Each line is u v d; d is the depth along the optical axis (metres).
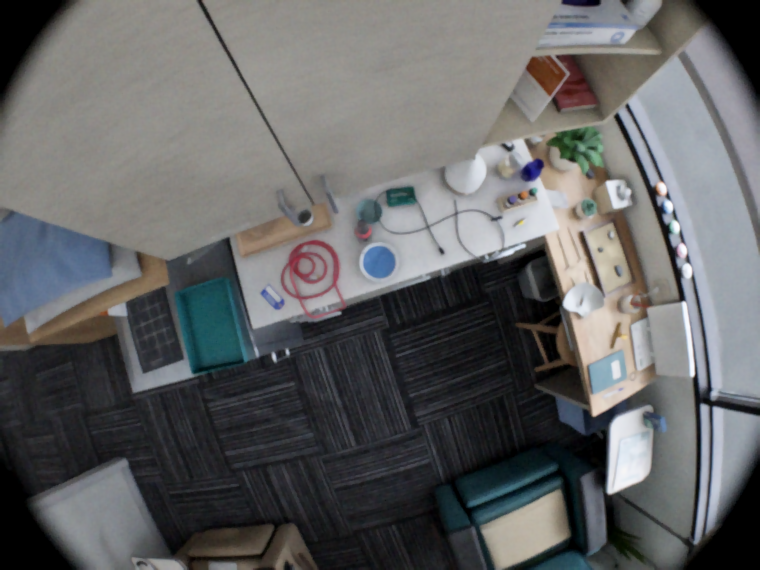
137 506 1.920
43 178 0.297
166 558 1.308
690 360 1.120
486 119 0.610
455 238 1.284
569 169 1.423
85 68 0.204
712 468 1.043
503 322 2.158
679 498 1.227
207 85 0.314
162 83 0.279
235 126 0.408
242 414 2.105
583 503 1.407
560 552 1.558
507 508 1.570
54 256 0.556
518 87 0.751
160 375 1.236
